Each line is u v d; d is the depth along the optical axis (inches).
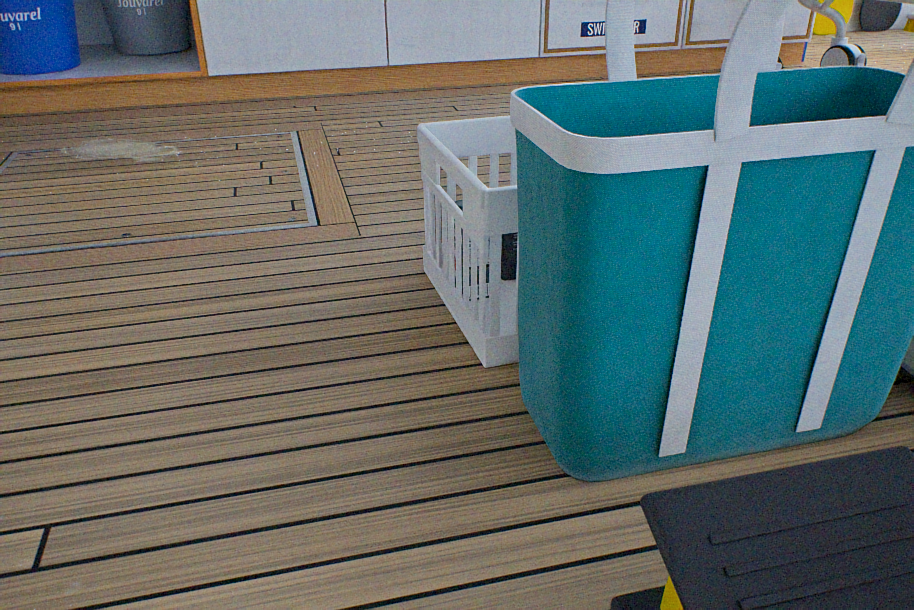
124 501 26.16
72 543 24.46
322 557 23.83
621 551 23.92
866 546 18.24
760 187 21.89
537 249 24.68
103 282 41.40
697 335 23.84
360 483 26.85
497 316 32.31
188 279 41.63
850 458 19.93
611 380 24.13
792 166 21.72
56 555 24.01
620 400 24.67
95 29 91.24
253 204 51.92
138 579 23.13
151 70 77.08
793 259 23.42
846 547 18.15
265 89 79.91
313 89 81.09
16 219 49.89
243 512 25.63
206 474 27.36
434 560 23.67
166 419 30.31
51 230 48.13
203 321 37.41
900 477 19.65
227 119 72.55
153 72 76.14
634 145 20.01
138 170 58.86
